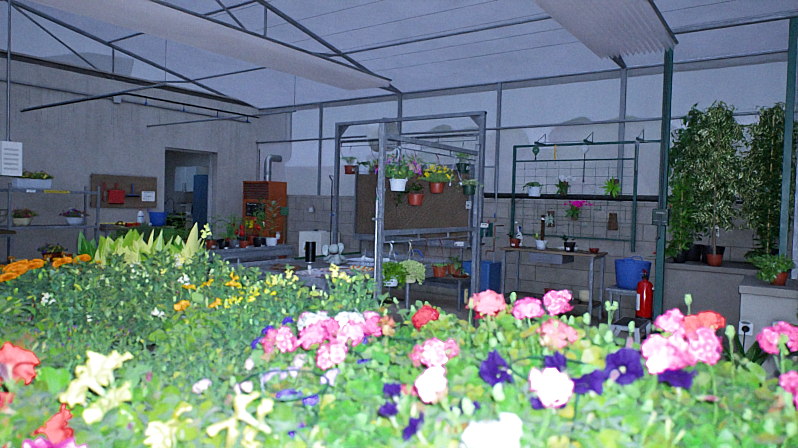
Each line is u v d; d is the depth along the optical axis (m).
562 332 1.266
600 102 6.671
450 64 7.132
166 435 1.180
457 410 1.027
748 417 1.055
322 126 9.344
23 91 7.111
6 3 7.005
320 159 9.352
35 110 7.233
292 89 8.965
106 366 1.162
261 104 10.011
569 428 1.116
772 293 3.334
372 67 7.608
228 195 9.796
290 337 1.391
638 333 3.931
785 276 3.461
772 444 0.992
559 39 6.074
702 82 6.037
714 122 5.312
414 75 7.669
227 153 9.743
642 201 6.324
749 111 5.785
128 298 2.190
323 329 1.490
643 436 1.040
